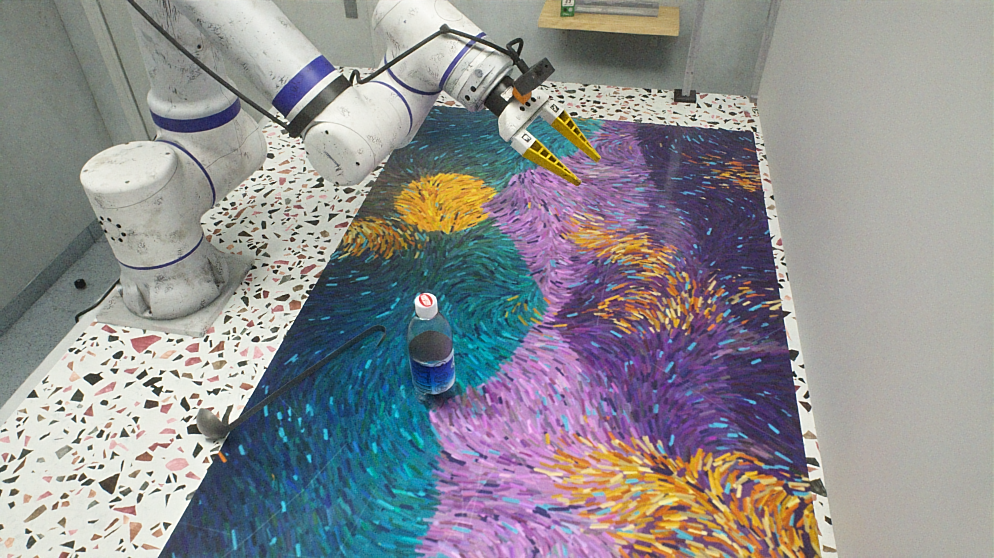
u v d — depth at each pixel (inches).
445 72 37.91
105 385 47.27
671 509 39.39
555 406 45.09
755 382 46.20
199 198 49.51
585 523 38.87
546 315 51.42
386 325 51.00
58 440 43.90
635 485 40.61
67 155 104.99
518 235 58.71
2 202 94.63
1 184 94.12
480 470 41.61
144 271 48.91
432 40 37.43
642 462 41.77
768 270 54.65
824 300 44.62
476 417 44.56
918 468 29.38
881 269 35.98
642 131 71.30
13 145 95.26
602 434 43.36
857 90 42.99
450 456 42.40
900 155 35.25
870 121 40.11
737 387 45.92
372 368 47.89
